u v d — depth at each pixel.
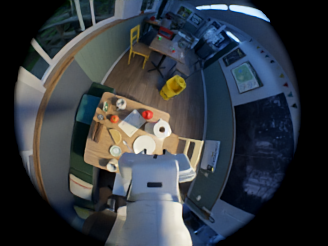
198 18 2.670
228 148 1.082
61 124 0.380
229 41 2.495
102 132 0.494
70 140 0.513
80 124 0.614
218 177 0.949
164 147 0.962
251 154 0.558
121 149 0.524
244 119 0.915
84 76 0.583
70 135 0.518
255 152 0.498
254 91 0.735
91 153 0.415
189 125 1.776
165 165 0.077
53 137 0.266
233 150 0.955
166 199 0.053
